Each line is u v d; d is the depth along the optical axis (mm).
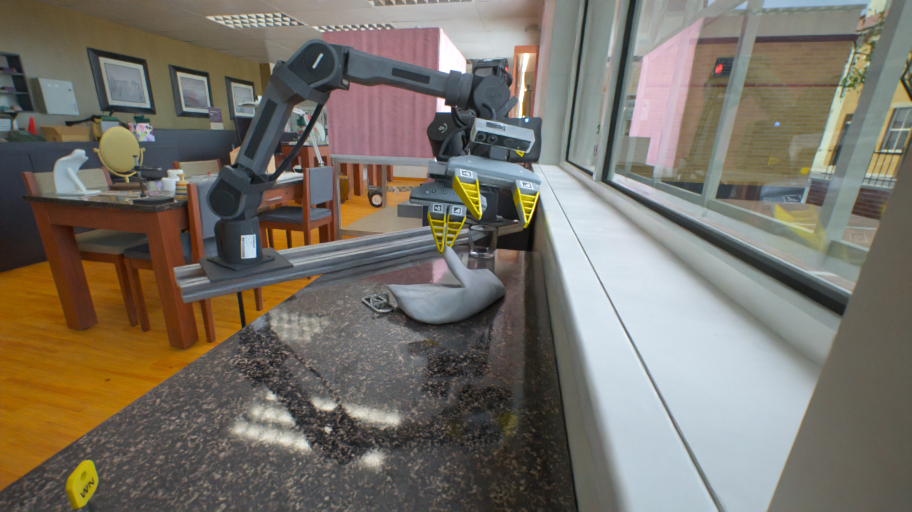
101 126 3387
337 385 423
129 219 1703
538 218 1231
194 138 4814
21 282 2636
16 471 1197
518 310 619
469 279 577
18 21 4221
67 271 1916
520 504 291
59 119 4675
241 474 310
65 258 1902
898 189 68
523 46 4017
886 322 68
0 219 2729
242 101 7598
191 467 315
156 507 281
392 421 372
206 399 395
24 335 1972
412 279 741
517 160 627
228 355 474
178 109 6234
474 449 341
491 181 551
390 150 3076
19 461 1233
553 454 338
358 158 3168
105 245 1965
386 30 2813
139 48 5545
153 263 1743
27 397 1523
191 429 355
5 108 4051
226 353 478
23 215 2854
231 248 668
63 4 4508
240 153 628
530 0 3965
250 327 543
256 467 317
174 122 6205
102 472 309
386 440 349
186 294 613
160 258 1724
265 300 2457
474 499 294
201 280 634
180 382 421
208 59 6744
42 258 3040
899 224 67
